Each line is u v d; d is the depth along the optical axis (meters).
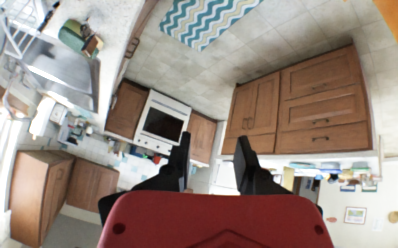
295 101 1.196
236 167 0.140
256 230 0.058
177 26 1.344
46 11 0.211
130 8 0.228
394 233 1.982
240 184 0.121
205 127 3.123
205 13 1.161
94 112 1.029
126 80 2.490
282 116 1.280
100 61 0.401
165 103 2.681
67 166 1.634
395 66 0.900
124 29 0.278
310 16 0.926
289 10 0.947
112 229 0.053
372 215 2.703
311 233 0.056
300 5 0.878
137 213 0.061
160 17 1.270
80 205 1.991
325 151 0.904
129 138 2.362
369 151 0.640
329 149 0.870
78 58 0.652
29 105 0.843
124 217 0.059
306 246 0.051
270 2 0.938
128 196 0.068
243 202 0.071
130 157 2.856
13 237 0.587
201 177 3.156
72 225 1.840
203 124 3.096
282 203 0.070
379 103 1.435
